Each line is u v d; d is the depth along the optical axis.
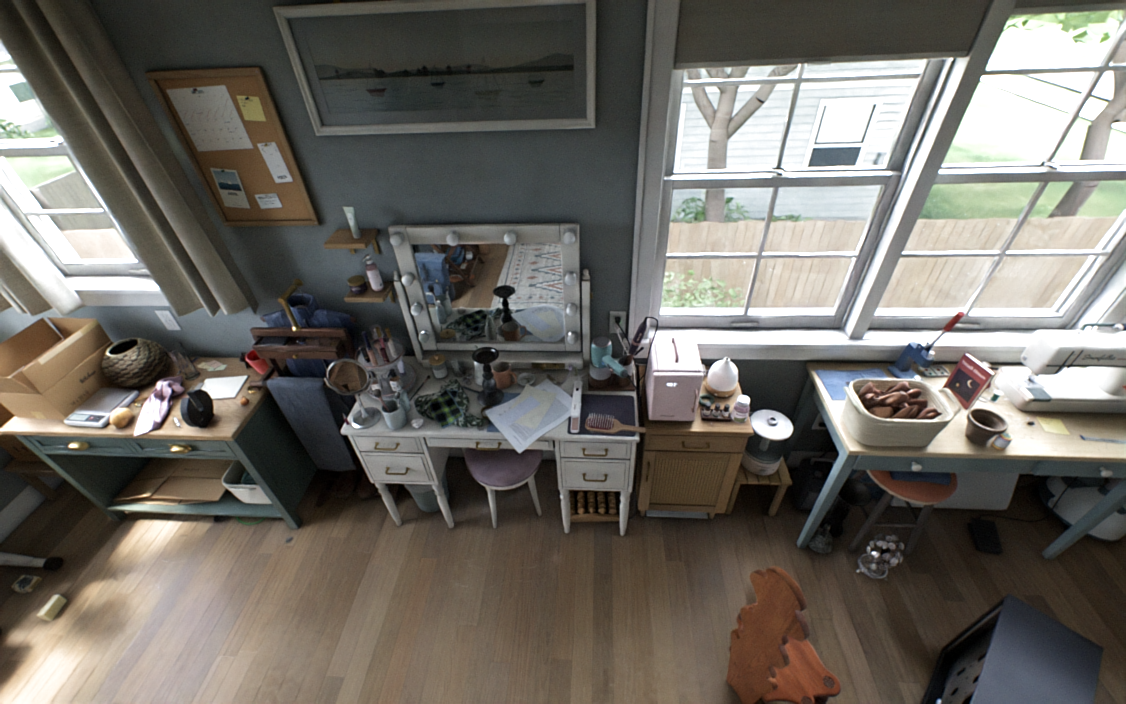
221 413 2.094
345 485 2.547
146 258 1.915
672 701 1.836
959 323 2.068
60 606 2.222
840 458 1.874
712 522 2.395
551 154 1.675
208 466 2.590
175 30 1.518
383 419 1.991
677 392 1.838
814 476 2.270
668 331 2.180
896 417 1.725
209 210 1.912
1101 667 1.852
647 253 1.875
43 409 2.075
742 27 1.415
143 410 2.112
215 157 1.763
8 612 2.222
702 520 2.405
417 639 2.048
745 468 2.270
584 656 1.968
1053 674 1.432
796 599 1.159
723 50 1.454
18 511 2.578
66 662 2.046
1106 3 1.320
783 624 1.270
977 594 2.076
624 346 2.078
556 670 1.934
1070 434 1.775
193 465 2.600
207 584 2.278
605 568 2.243
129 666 2.022
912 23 1.379
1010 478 2.296
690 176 1.785
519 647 2.005
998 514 2.352
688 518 2.417
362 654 2.014
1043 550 2.207
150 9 1.486
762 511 2.427
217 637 2.094
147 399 2.145
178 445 2.079
